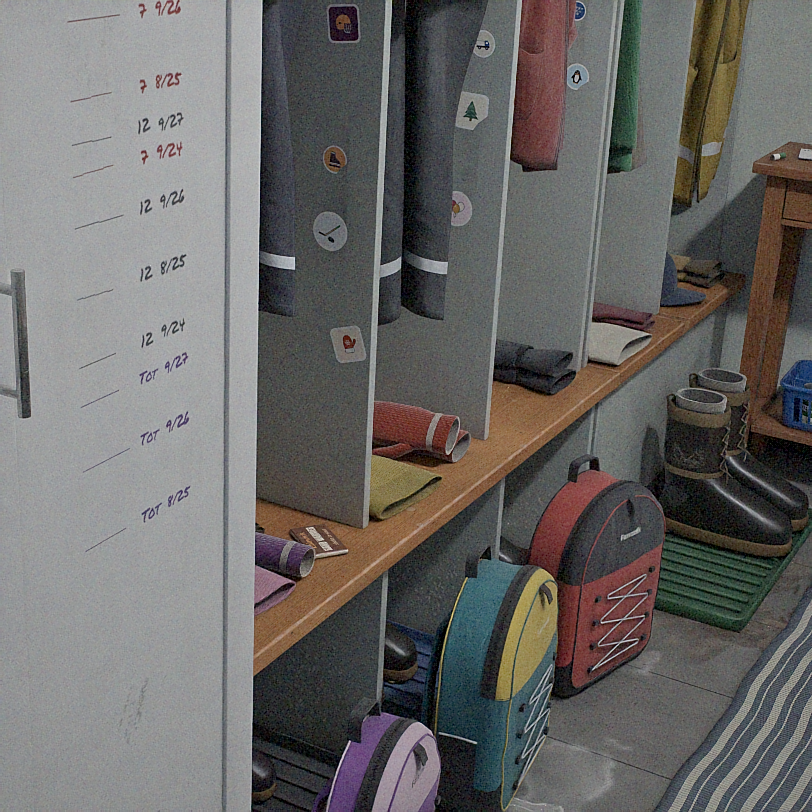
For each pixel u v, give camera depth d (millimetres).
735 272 3799
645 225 3371
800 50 3553
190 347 1607
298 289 2252
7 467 1379
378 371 2753
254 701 2563
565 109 2712
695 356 3646
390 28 2059
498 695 2268
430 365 2693
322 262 2215
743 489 3309
